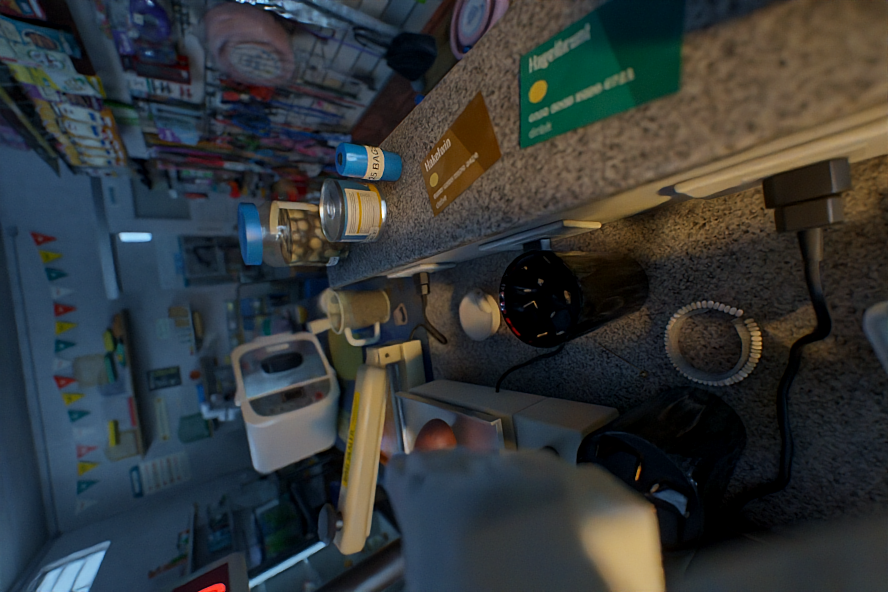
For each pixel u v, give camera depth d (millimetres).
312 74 1579
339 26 1193
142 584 2835
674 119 143
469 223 254
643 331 335
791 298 249
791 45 114
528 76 197
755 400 272
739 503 276
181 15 1158
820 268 236
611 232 349
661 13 141
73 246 4002
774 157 186
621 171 162
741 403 280
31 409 3716
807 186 194
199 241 6913
